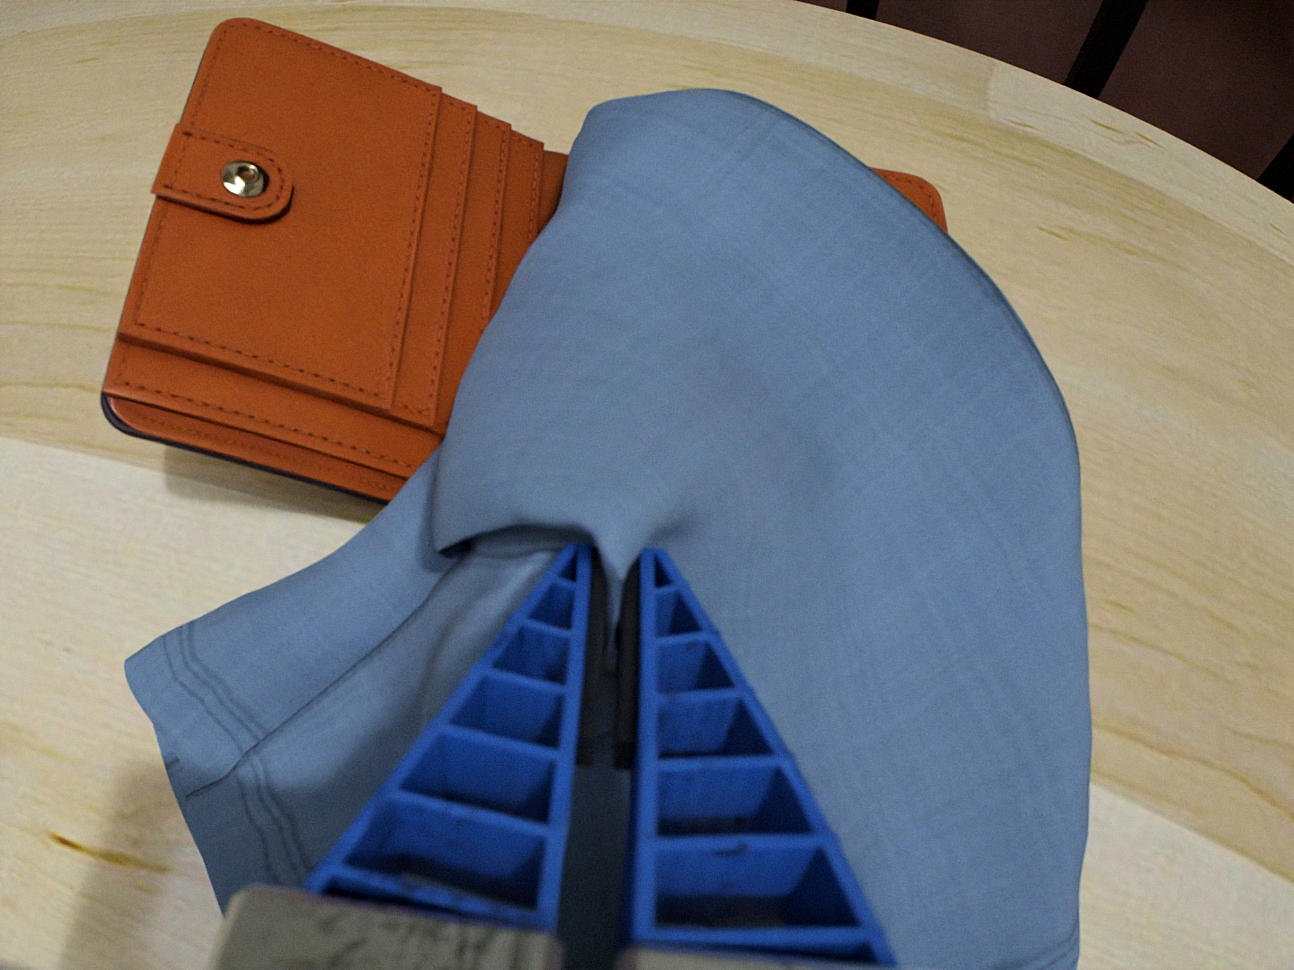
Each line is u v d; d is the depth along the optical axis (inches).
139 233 8.51
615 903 4.77
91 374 8.45
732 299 5.13
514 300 5.15
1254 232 4.47
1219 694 4.72
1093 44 7.91
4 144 9.53
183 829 7.52
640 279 5.00
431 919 2.40
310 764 6.73
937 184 5.80
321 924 2.46
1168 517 4.96
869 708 5.21
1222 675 4.71
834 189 4.80
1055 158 5.35
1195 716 4.80
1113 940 4.93
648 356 4.41
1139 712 5.00
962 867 5.10
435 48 7.62
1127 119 5.00
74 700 8.04
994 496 4.74
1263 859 4.44
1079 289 5.29
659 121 5.20
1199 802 4.73
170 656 7.16
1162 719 4.92
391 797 2.88
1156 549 5.00
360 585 6.03
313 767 6.72
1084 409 5.28
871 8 10.30
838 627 5.02
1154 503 5.02
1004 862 4.88
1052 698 4.59
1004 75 5.52
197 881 7.43
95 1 9.50
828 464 5.04
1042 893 4.72
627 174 5.21
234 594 7.61
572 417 4.02
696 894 2.71
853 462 5.09
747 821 2.94
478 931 2.34
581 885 4.89
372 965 2.34
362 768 6.56
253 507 7.64
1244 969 4.41
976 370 4.66
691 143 5.10
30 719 8.18
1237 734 4.63
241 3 8.59
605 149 5.35
